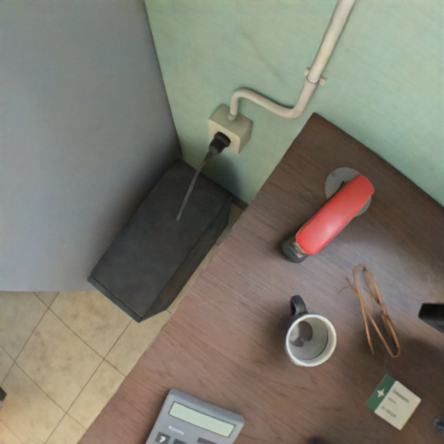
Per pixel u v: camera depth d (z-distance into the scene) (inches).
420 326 13.16
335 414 12.00
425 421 11.68
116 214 32.31
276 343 12.97
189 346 12.85
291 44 12.99
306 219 14.31
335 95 14.20
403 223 14.64
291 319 11.66
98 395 37.17
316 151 15.59
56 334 39.32
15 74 11.43
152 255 27.15
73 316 40.22
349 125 15.46
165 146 33.25
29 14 9.90
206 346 12.87
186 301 13.40
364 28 9.71
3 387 36.16
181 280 34.61
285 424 11.88
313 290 13.65
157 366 12.54
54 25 11.57
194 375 12.49
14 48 10.43
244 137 22.28
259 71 16.31
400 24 8.49
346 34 10.53
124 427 11.62
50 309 40.29
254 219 14.50
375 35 9.66
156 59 21.24
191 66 20.00
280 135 21.13
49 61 12.85
